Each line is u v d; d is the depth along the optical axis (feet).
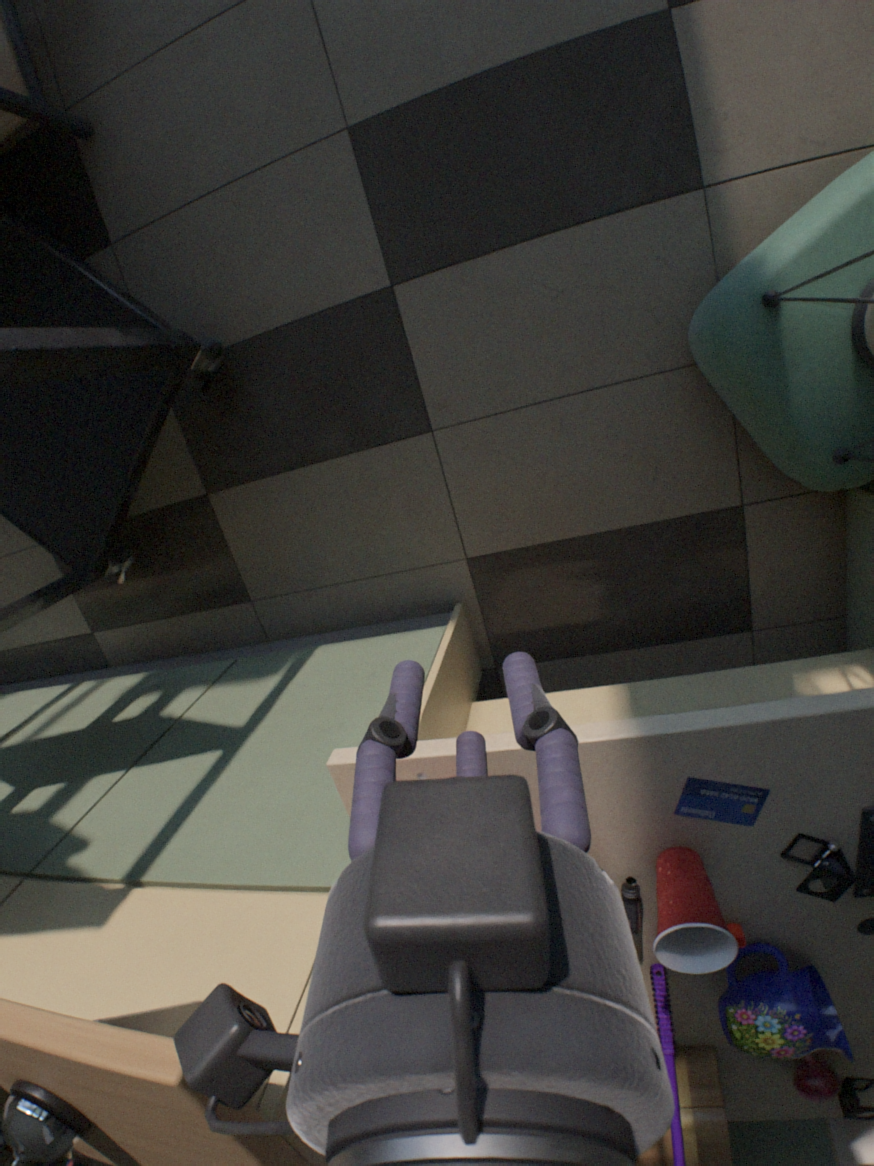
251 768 3.036
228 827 2.607
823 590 3.806
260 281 3.739
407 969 0.301
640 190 3.092
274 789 2.800
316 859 2.266
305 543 4.501
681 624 4.130
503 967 0.298
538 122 3.051
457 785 0.376
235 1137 1.210
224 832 2.579
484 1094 0.288
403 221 3.417
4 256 3.369
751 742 1.705
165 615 5.118
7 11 2.863
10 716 4.858
